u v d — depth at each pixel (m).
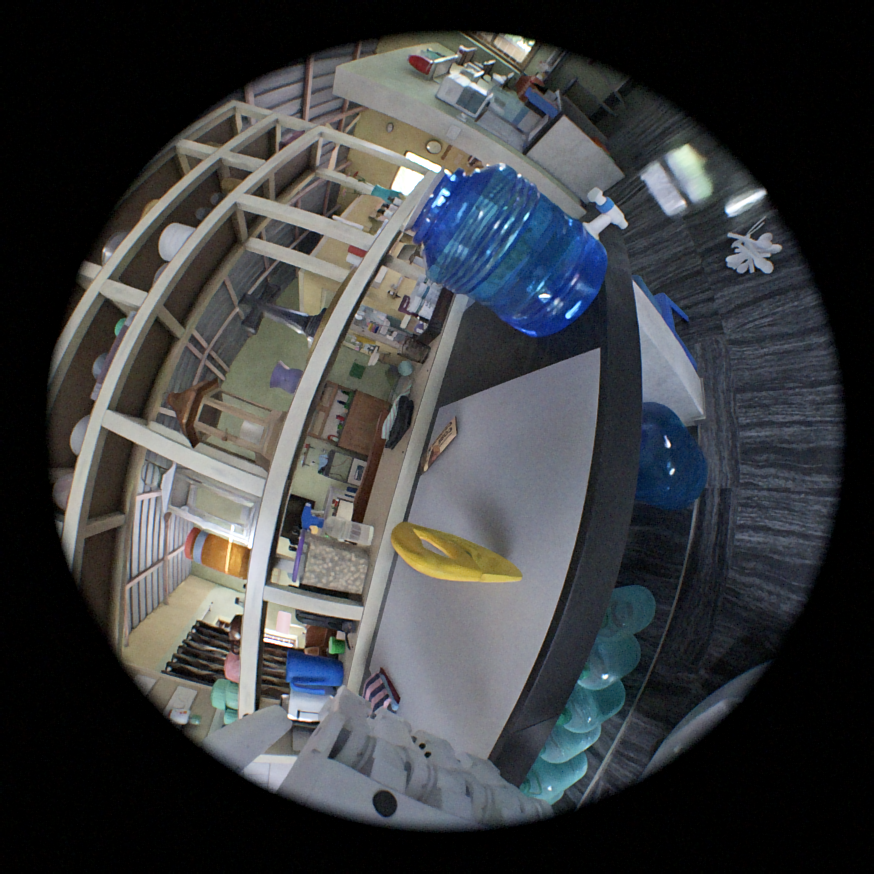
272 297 0.766
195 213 0.639
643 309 0.485
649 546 0.753
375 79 0.924
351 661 0.649
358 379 5.860
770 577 0.369
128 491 0.562
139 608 1.891
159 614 2.216
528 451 0.412
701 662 0.425
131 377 0.511
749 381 0.576
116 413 0.421
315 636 1.792
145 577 2.149
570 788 0.436
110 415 0.406
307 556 0.706
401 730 0.062
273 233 3.277
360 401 5.433
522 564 0.337
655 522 0.768
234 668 0.495
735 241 0.577
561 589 0.268
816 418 0.353
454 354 0.866
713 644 0.424
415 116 1.194
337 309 0.748
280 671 2.545
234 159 0.558
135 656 1.388
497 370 0.584
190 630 2.356
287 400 5.146
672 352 0.550
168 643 1.878
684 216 0.857
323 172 0.976
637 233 1.178
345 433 5.247
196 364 3.215
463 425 0.639
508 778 0.199
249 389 4.782
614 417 0.312
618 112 1.451
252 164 0.596
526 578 0.320
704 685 0.379
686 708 0.379
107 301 0.436
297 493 5.075
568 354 0.396
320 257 3.560
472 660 0.329
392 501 0.777
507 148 1.372
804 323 0.392
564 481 0.329
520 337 0.541
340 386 5.419
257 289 4.011
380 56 0.968
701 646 0.452
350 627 0.683
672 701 0.425
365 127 2.682
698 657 0.441
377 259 0.816
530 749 0.219
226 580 4.084
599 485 0.285
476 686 0.294
